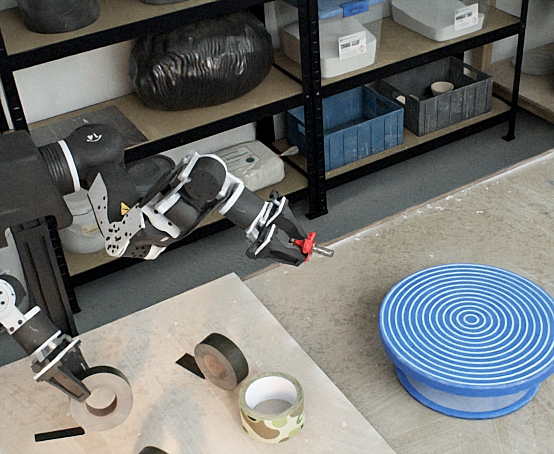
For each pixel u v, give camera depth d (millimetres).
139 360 1414
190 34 2801
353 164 3370
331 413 1287
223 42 2820
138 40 2863
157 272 3124
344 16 2948
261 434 1238
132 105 3024
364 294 1544
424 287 1391
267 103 2963
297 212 3393
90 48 2510
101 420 1216
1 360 2783
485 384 1203
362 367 1389
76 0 2468
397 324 1321
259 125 3497
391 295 1379
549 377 1341
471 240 1659
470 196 1789
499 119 3650
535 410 1287
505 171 1864
